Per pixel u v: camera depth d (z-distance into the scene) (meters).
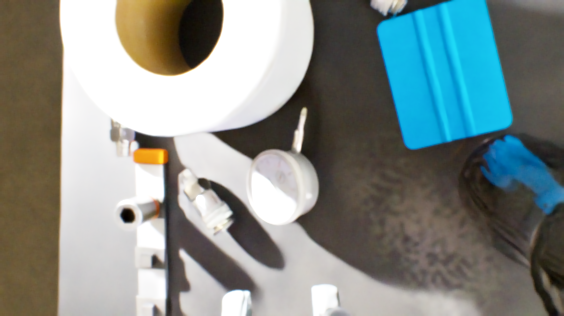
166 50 0.410
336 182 0.426
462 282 0.412
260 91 0.326
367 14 0.407
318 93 0.422
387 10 0.385
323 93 0.421
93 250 0.483
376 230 0.423
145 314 0.457
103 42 0.342
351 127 0.419
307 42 0.393
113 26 0.340
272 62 0.319
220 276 0.458
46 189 1.635
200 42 0.439
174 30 0.429
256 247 0.447
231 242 0.452
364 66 0.411
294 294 0.444
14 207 1.668
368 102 0.414
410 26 0.395
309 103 0.424
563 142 0.385
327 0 0.412
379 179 0.418
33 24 1.584
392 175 0.415
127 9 0.354
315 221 0.433
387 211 0.419
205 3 0.435
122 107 0.344
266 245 0.445
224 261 0.455
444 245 0.412
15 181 1.657
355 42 0.411
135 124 0.344
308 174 0.395
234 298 0.264
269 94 0.354
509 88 0.390
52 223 1.643
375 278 0.427
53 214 1.639
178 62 0.421
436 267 0.415
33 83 1.605
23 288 1.693
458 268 0.412
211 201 0.429
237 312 0.254
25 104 1.619
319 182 0.429
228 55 0.324
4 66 1.622
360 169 0.421
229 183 0.447
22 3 1.585
